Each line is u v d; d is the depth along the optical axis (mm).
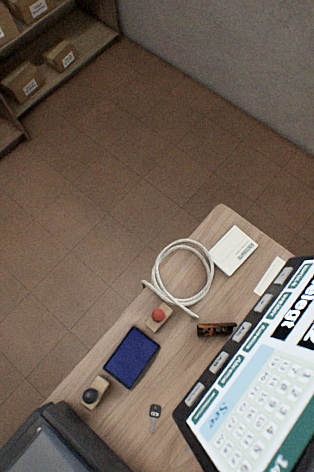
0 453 528
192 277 719
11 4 1594
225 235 738
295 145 1912
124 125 1967
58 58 1936
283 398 356
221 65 1838
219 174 1849
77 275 1661
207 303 699
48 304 1613
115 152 1903
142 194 1810
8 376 1503
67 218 1766
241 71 1773
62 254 1698
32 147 1920
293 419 324
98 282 1648
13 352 1538
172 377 651
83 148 1914
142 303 701
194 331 680
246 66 1724
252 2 1432
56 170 1866
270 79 1683
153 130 1953
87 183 1836
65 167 1872
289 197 1798
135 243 1715
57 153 1905
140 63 2133
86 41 2103
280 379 383
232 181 1834
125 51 2170
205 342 673
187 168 1863
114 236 1729
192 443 427
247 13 1488
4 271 1670
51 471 477
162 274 721
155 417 625
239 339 533
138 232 1736
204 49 1832
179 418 500
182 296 705
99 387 626
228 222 761
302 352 388
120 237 1727
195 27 1756
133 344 661
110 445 612
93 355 666
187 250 739
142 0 1865
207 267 718
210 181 1835
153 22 1941
